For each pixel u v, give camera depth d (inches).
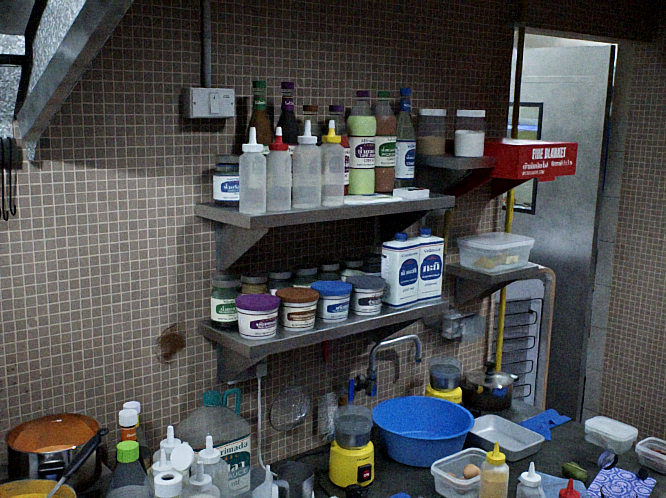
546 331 128.77
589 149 128.82
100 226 65.64
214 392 72.11
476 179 89.89
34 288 62.82
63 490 51.99
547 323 128.40
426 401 91.35
